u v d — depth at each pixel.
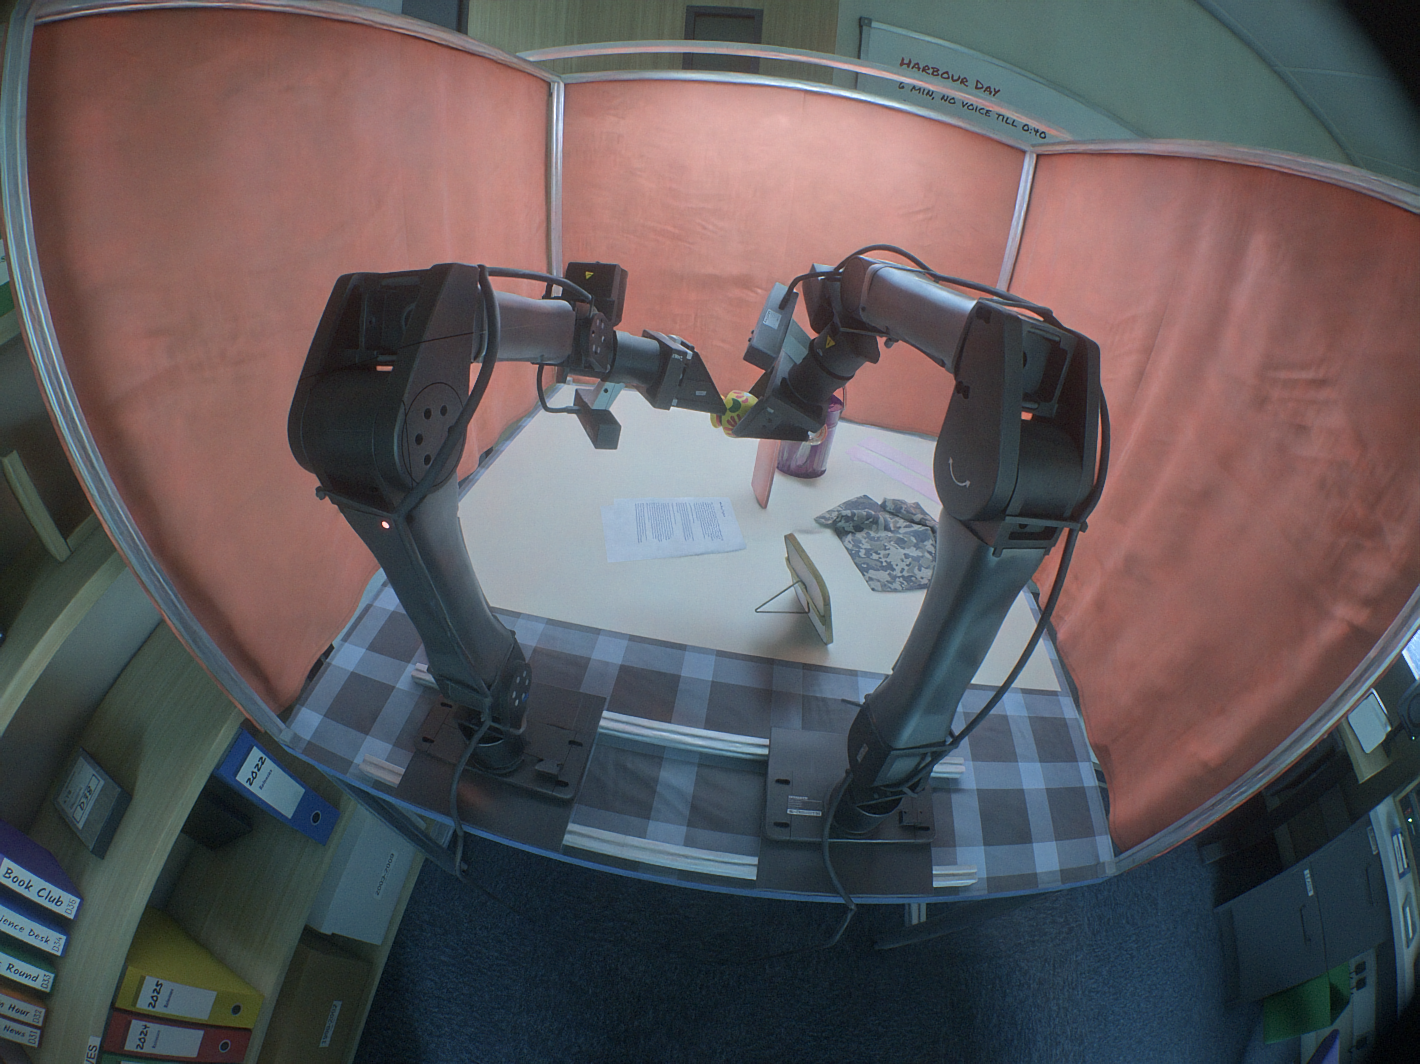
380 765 0.451
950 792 0.479
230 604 0.400
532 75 0.695
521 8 0.724
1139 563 0.481
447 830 0.869
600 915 0.932
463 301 0.219
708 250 1.008
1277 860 0.626
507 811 0.430
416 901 0.890
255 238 0.329
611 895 0.973
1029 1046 0.557
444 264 0.203
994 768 0.498
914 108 0.672
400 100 0.429
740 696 0.584
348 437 0.203
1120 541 0.537
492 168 0.709
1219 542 0.336
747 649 0.639
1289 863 0.561
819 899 0.408
